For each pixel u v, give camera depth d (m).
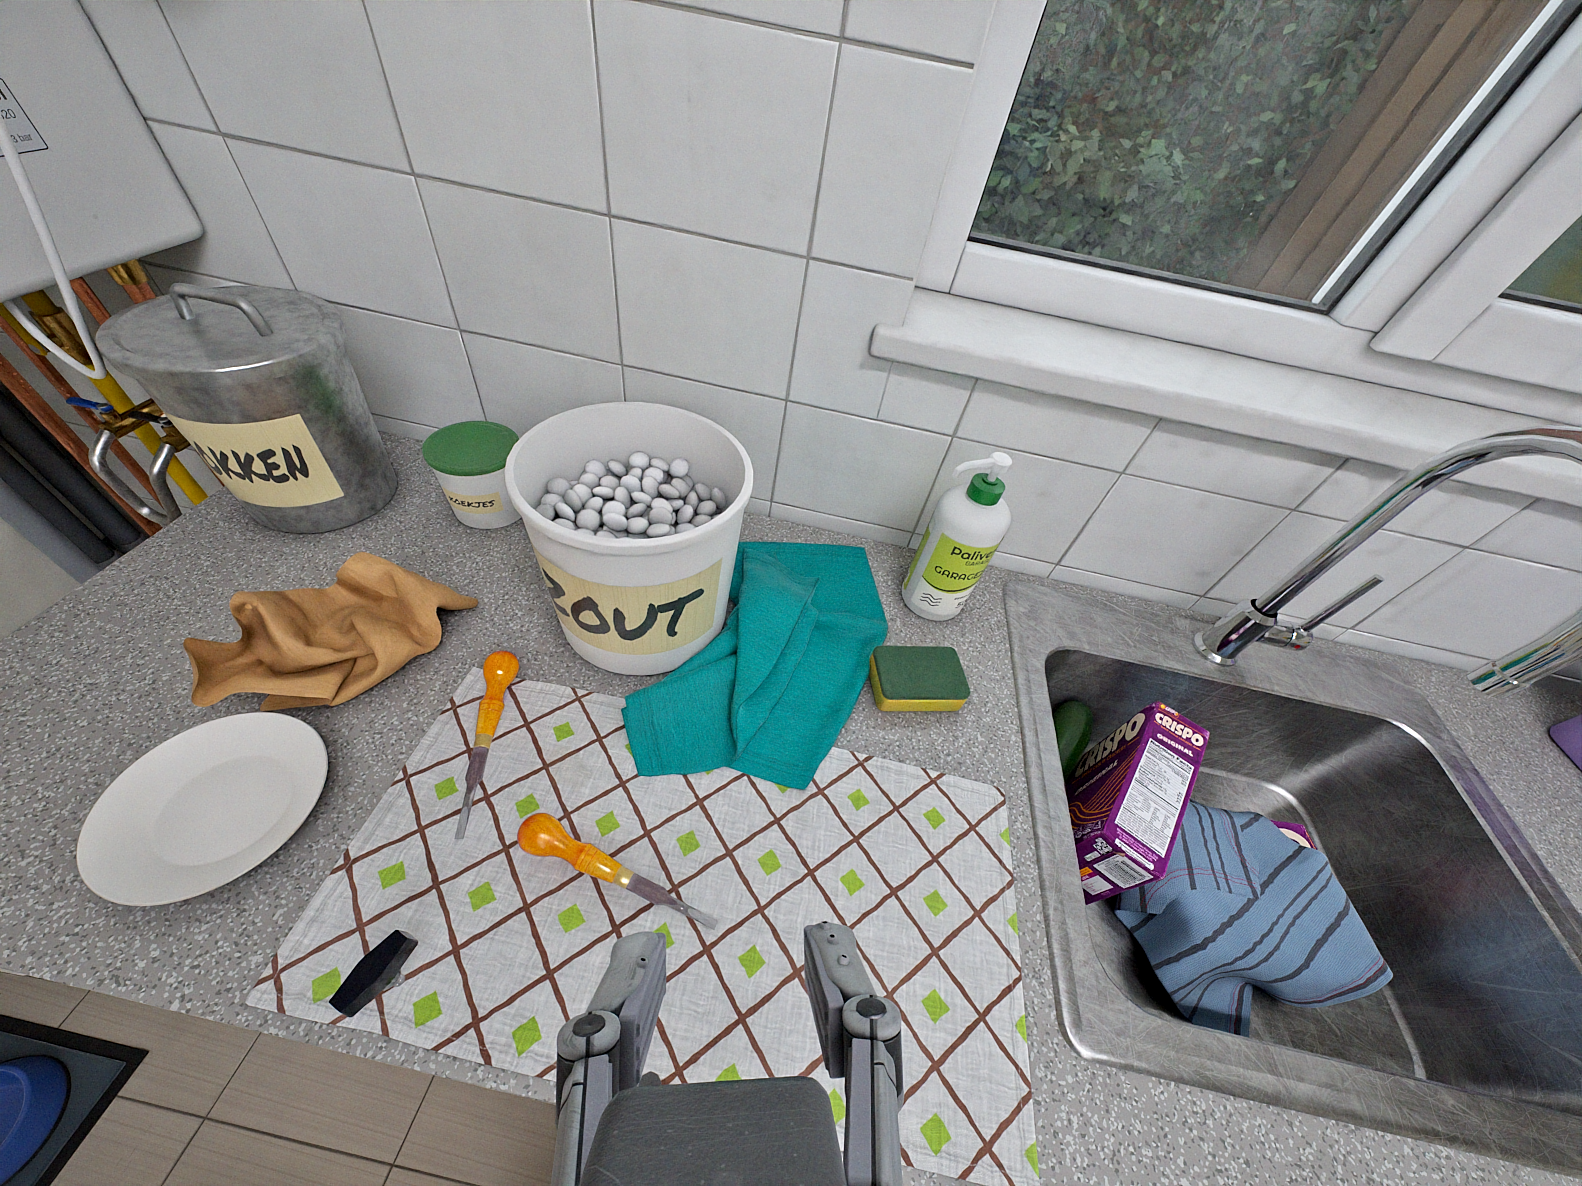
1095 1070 0.407
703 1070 0.378
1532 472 0.556
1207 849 0.631
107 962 0.375
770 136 0.486
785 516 0.792
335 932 0.401
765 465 0.735
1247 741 0.741
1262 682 0.682
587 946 0.415
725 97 0.472
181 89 0.540
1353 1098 0.414
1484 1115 0.418
